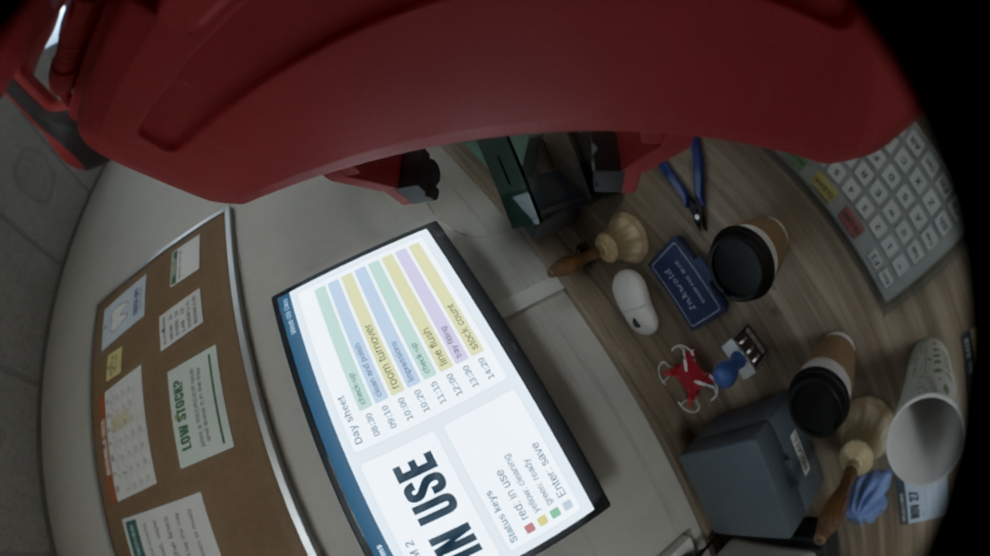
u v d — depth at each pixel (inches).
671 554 13.61
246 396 19.55
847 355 4.67
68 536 14.12
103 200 35.55
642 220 14.58
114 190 36.01
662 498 15.98
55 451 17.88
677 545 13.95
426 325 17.35
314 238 25.12
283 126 2.25
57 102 3.92
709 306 11.91
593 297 20.84
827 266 5.58
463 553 12.82
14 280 17.87
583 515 13.09
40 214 23.40
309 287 18.75
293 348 17.23
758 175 7.13
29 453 15.44
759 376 10.44
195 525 15.91
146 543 14.92
